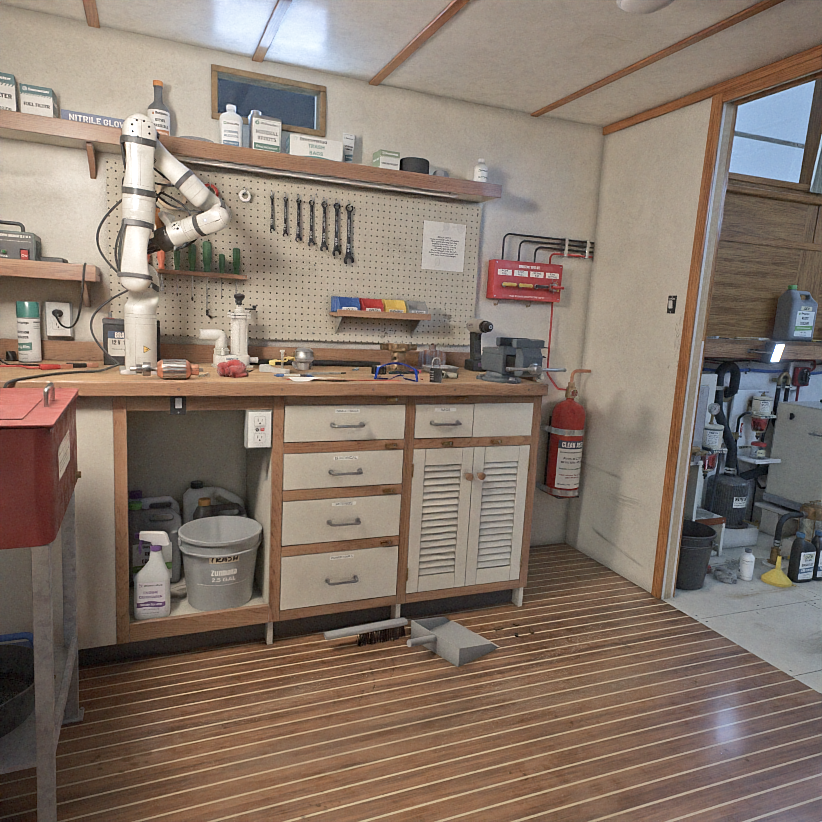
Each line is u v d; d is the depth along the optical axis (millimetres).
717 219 2462
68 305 2227
